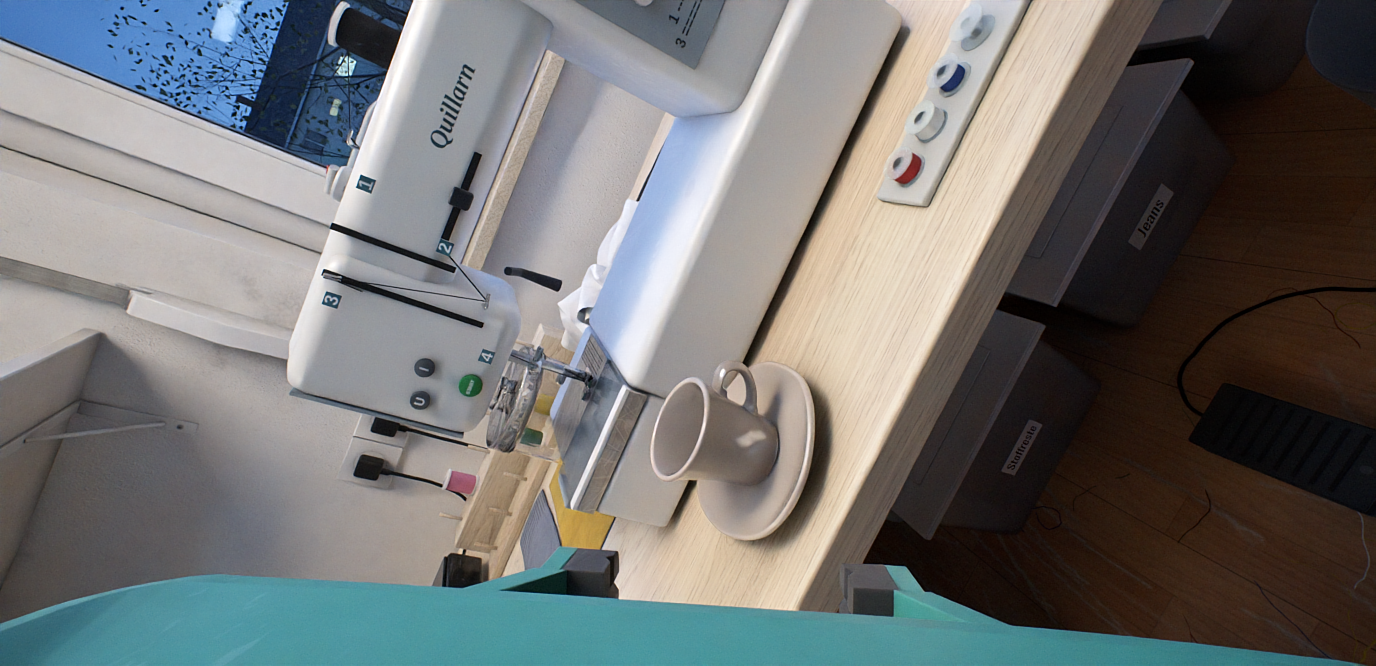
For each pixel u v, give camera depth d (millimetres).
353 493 1058
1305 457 715
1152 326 929
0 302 846
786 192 418
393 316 391
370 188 372
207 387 945
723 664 79
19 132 897
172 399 935
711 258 414
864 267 374
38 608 960
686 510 461
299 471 1020
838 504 325
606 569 135
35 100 879
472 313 407
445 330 404
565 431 509
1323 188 820
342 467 1032
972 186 319
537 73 1074
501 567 829
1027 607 947
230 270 912
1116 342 966
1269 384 792
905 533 1189
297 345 384
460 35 366
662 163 527
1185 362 872
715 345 433
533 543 745
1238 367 824
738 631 88
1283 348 794
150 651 82
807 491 350
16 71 867
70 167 922
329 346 384
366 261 383
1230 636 747
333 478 1041
